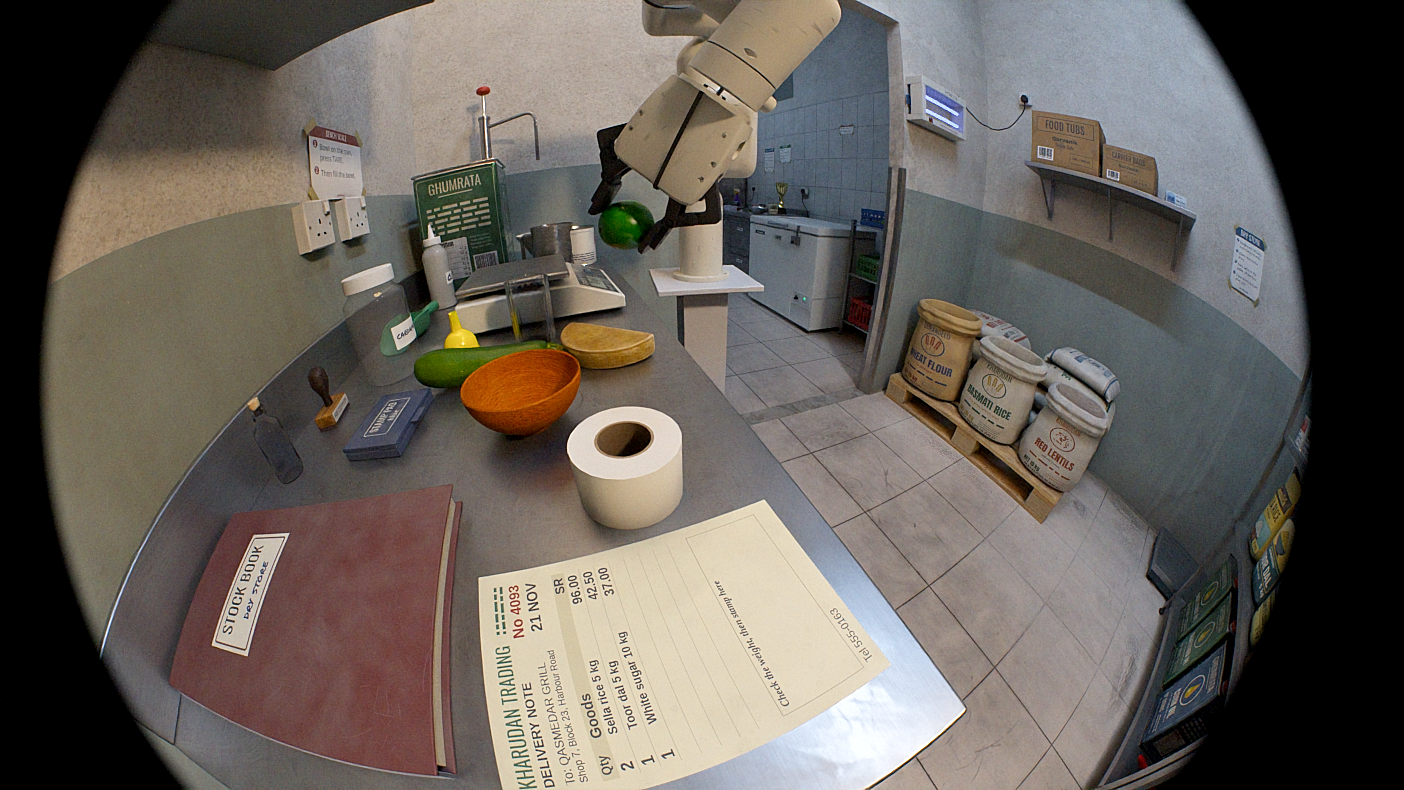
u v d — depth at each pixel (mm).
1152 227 545
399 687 105
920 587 924
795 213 3599
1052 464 975
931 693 114
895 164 1375
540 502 257
